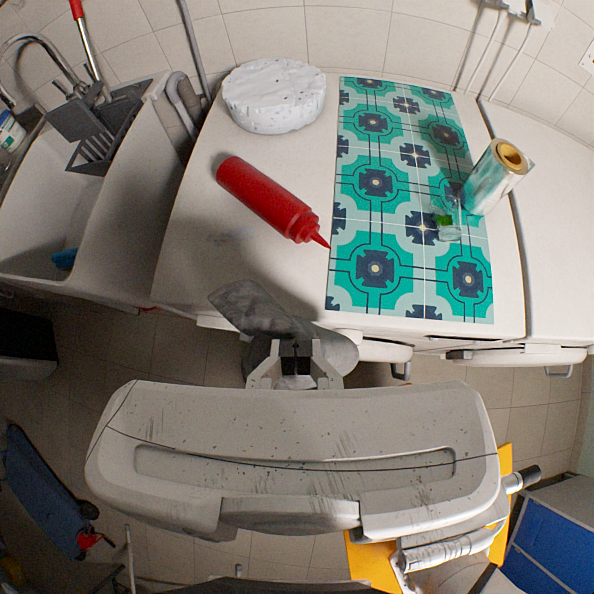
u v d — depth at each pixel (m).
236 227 0.410
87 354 1.279
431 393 0.123
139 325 1.288
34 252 0.656
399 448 0.102
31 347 1.095
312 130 0.446
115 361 1.256
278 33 0.433
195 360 1.224
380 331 0.405
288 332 0.176
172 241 0.416
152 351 1.252
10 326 0.980
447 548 0.068
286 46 0.469
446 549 0.068
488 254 0.363
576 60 0.225
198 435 0.110
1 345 0.873
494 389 1.060
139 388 0.130
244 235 0.406
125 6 0.303
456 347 0.624
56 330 1.336
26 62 0.335
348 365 0.272
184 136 0.801
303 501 0.076
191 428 0.113
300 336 0.179
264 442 0.108
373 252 0.380
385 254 0.378
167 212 0.706
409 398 0.122
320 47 0.464
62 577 0.853
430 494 0.082
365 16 0.363
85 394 1.227
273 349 0.167
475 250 0.367
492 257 0.364
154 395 0.127
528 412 1.003
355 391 0.129
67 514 0.881
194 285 0.395
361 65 0.497
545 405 0.994
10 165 0.511
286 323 0.181
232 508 0.078
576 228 0.359
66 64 0.379
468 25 0.305
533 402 1.010
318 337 0.227
